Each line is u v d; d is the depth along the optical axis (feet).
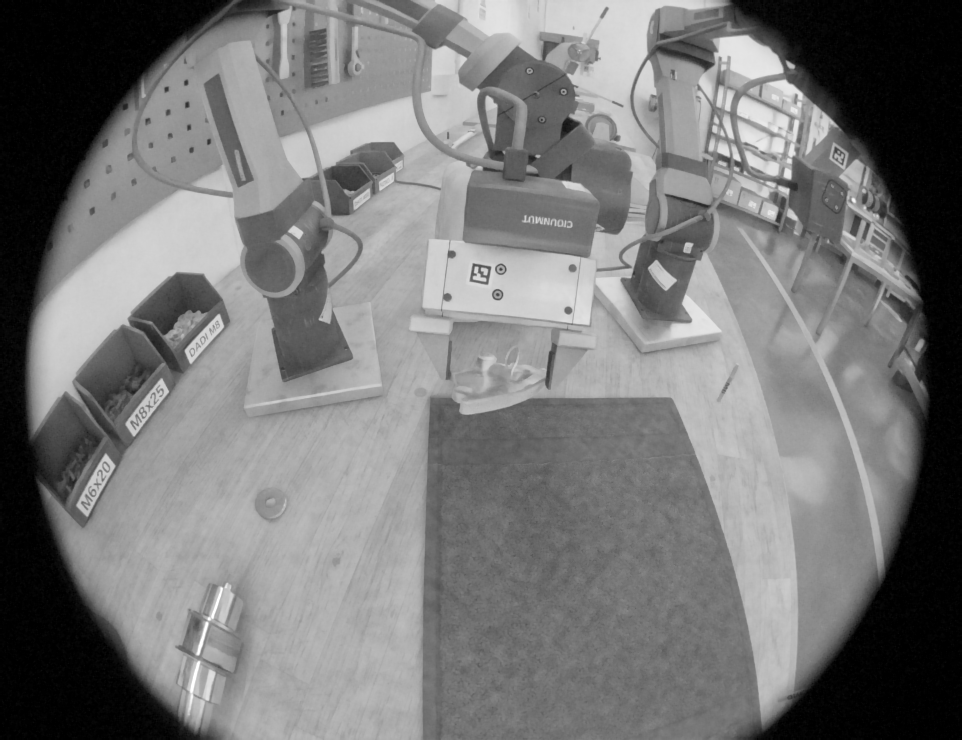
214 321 1.460
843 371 6.397
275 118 1.816
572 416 1.286
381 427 1.236
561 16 10.593
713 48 1.015
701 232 1.362
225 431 1.173
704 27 0.825
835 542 3.644
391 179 2.796
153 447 1.084
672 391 1.404
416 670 0.740
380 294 1.742
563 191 0.637
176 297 1.487
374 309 1.662
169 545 0.854
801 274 8.239
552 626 0.820
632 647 0.768
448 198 1.268
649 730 0.595
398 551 0.958
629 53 11.015
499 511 1.043
